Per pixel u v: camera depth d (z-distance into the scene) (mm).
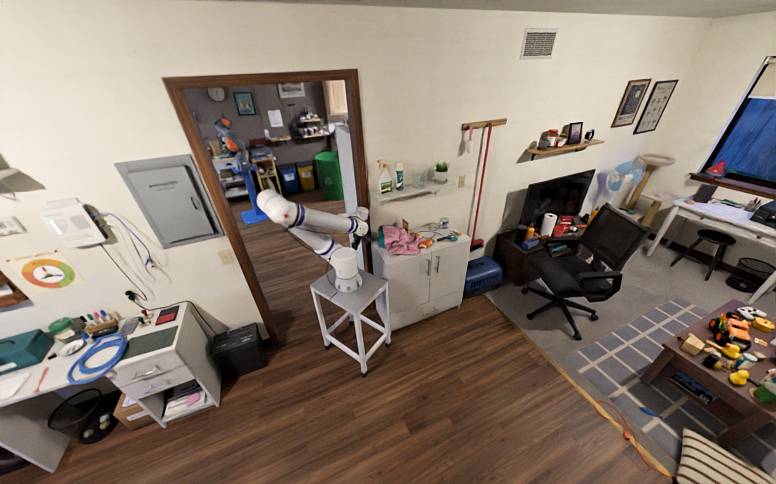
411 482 1656
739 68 2728
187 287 1950
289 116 5202
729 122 2916
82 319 1699
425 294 2450
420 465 1724
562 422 1900
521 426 1888
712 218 2825
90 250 1609
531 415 1944
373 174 2108
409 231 2479
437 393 2095
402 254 2153
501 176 2673
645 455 1728
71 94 1281
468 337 2510
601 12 2150
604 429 1856
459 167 2411
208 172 1647
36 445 1695
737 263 2913
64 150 1362
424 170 2278
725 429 1828
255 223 4510
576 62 2370
